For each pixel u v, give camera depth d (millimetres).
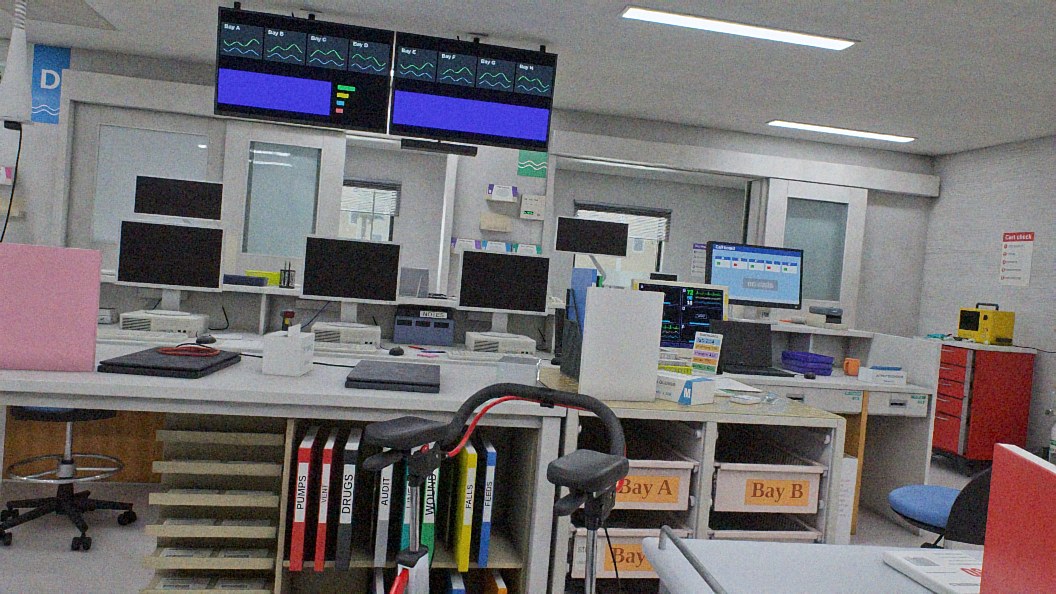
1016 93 4794
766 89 5203
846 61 4432
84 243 5699
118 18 4805
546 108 4530
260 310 4232
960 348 5749
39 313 1952
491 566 2129
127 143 5739
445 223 6095
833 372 4582
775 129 6478
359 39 4281
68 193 5650
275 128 5878
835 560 1008
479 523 2121
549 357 4113
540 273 4119
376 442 1577
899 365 4423
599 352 2199
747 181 7036
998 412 5649
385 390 2093
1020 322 5989
